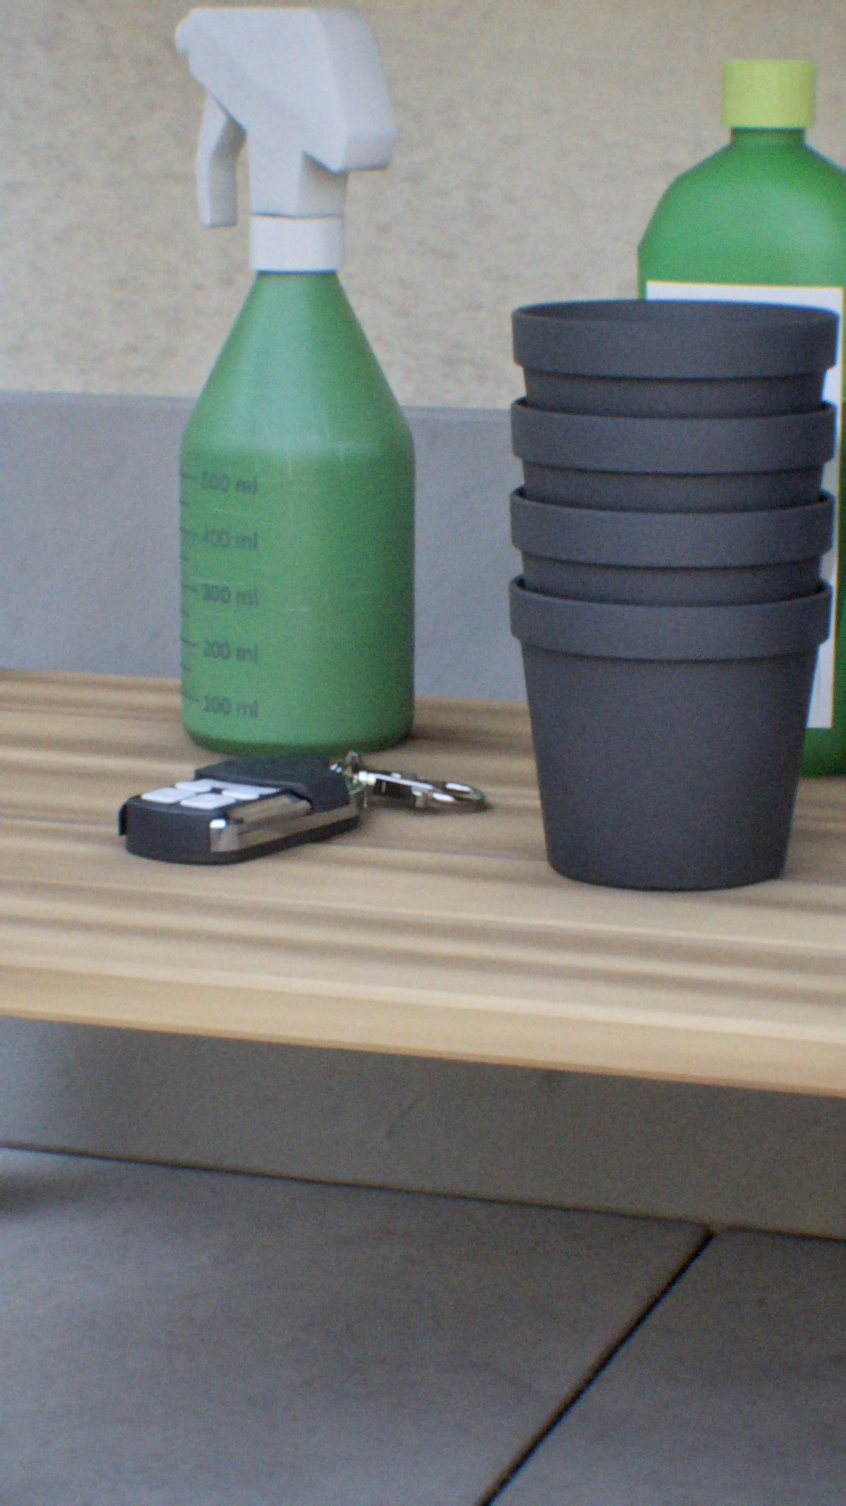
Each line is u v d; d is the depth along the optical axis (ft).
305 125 4.114
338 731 4.191
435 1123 4.957
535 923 3.455
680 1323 4.509
